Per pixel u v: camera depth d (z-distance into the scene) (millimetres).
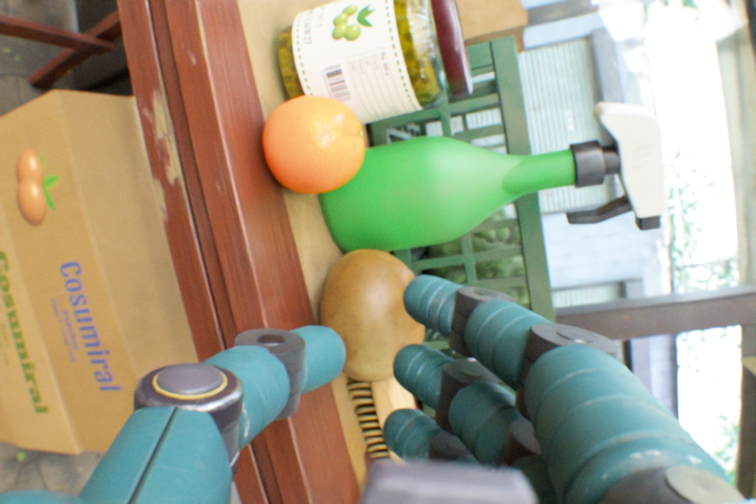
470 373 195
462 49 294
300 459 262
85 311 555
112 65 1006
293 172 257
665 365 4687
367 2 273
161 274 627
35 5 950
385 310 271
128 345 553
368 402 356
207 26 230
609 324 812
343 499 307
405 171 313
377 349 271
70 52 880
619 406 90
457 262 478
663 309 780
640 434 79
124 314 555
